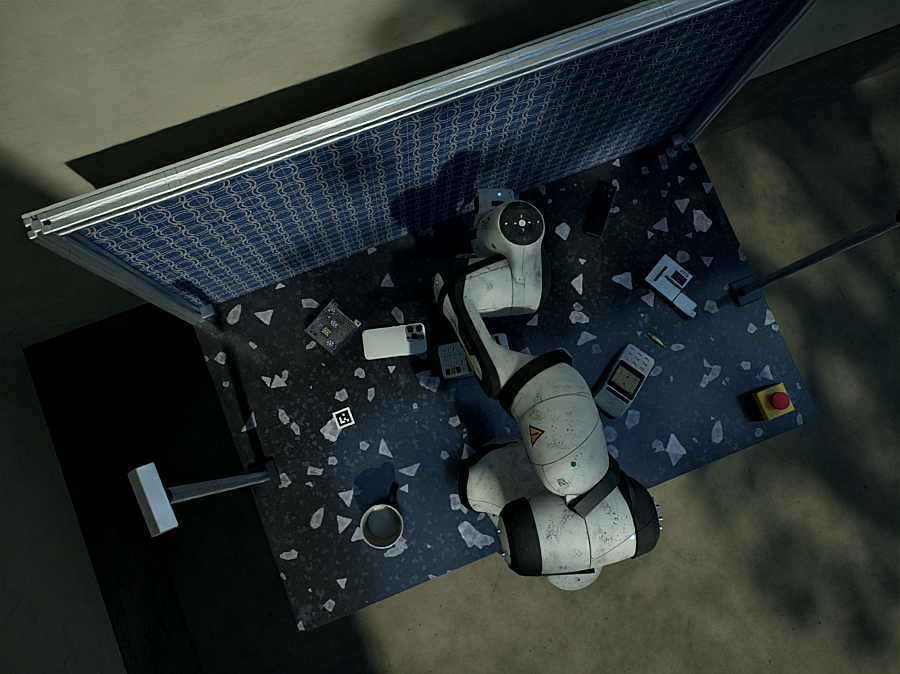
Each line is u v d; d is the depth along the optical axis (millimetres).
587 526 903
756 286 1628
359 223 1477
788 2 1229
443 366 1613
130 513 2176
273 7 1000
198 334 1625
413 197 1450
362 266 1666
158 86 1069
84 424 2103
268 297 1645
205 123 1215
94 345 2121
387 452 1603
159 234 1156
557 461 887
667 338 1672
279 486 1581
